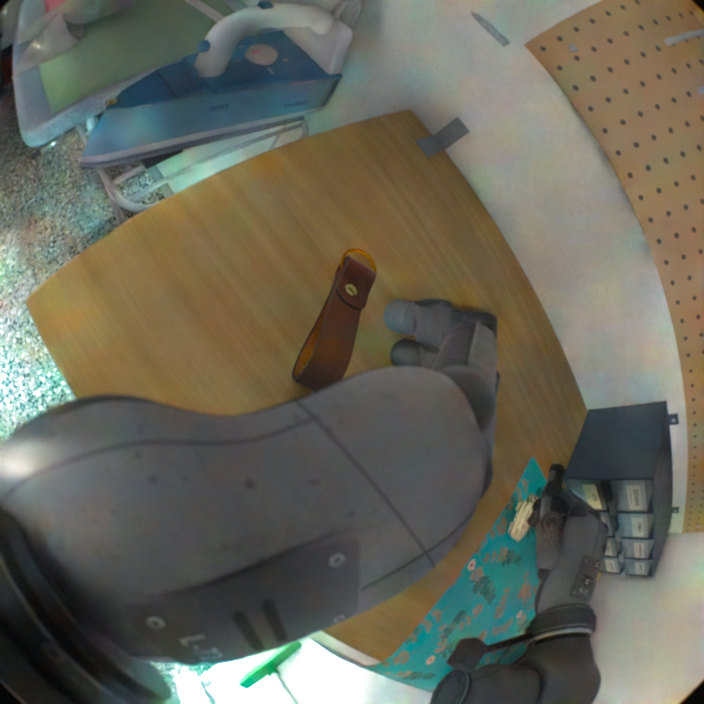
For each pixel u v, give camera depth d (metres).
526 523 0.320
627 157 0.223
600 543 0.218
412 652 0.245
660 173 0.203
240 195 0.246
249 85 0.255
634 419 0.373
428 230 0.338
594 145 0.256
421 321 0.139
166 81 0.212
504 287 0.387
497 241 0.398
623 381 0.394
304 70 0.288
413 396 0.062
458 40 0.269
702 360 0.259
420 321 0.139
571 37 0.173
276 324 0.245
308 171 0.280
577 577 0.197
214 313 0.225
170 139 0.261
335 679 0.628
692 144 0.152
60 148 0.843
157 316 0.205
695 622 0.174
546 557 0.226
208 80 0.233
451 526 0.069
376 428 0.056
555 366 0.424
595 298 0.367
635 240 0.284
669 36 0.081
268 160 0.262
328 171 0.290
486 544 0.312
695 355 0.265
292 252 0.260
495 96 0.296
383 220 0.310
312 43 0.280
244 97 0.264
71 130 0.847
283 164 0.269
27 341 0.763
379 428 0.056
